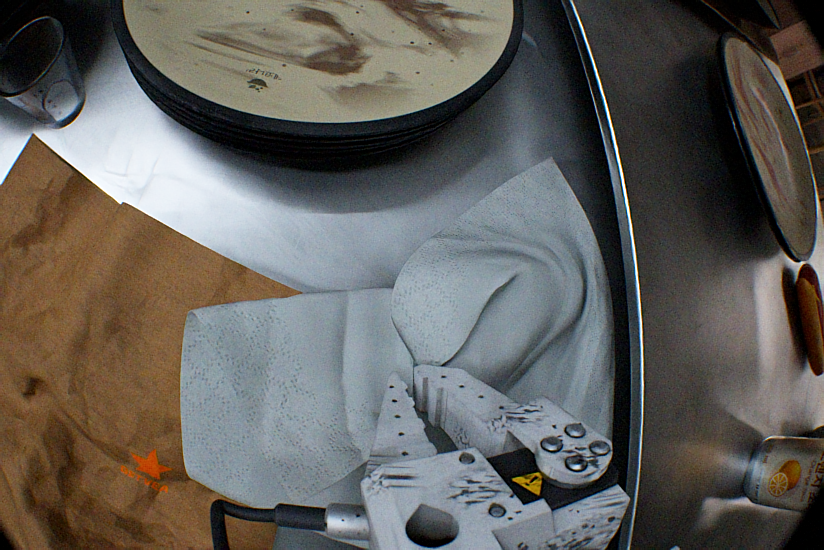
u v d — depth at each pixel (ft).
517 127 0.862
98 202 0.593
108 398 0.478
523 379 0.774
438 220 0.781
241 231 0.676
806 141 8.433
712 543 0.753
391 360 0.614
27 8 0.397
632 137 0.745
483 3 0.701
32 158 0.520
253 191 0.689
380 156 0.762
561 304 0.687
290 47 0.618
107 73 0.619
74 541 0.395
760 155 0.902
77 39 0.597
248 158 0.692
